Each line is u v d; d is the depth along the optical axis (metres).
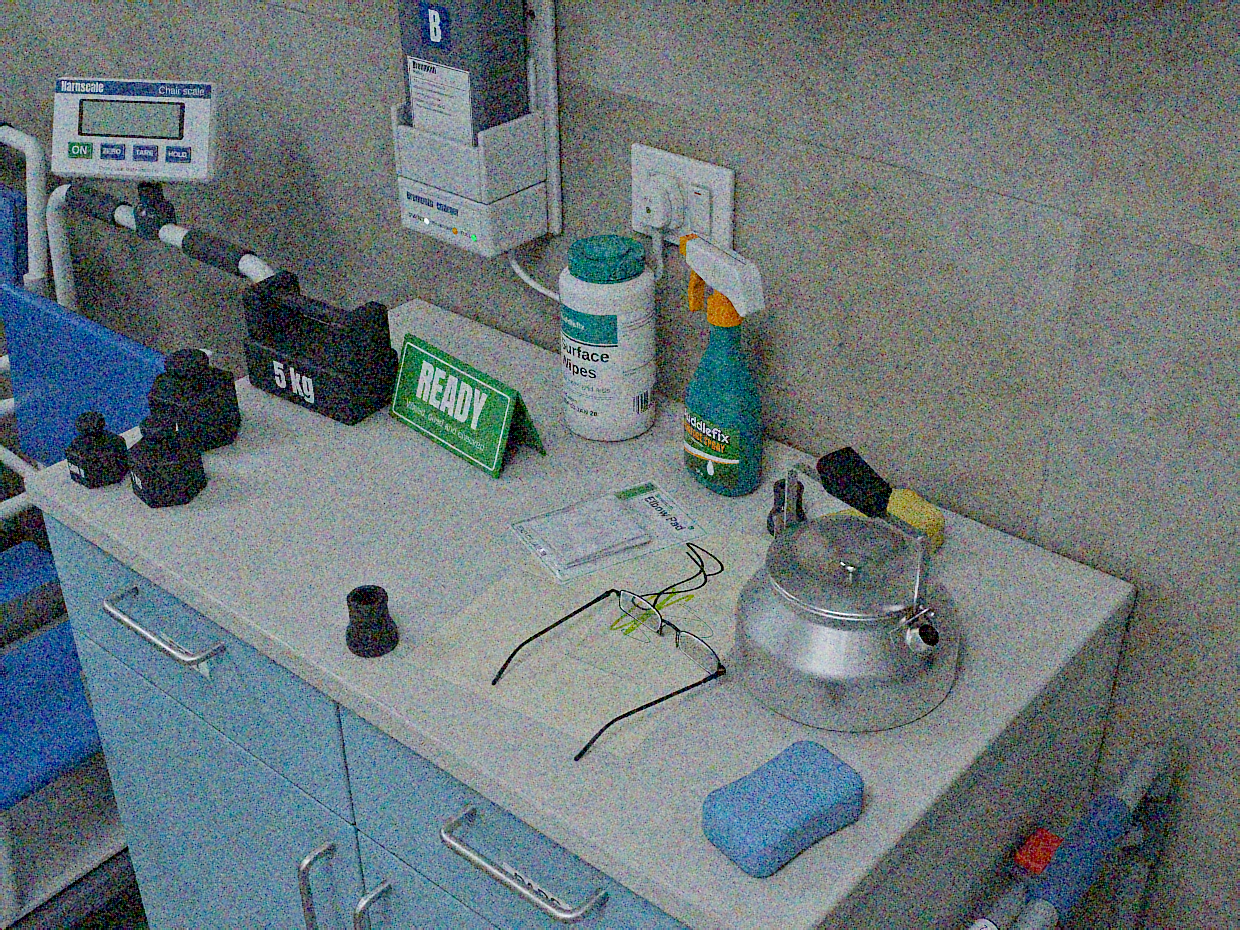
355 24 1.639
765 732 1.119
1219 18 1.037
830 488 1.104
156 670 1.427
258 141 1.847
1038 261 1.209
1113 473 1.244
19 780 1.664
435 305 1.738
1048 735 1.227
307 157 1.794
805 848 1.020
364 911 1.267
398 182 1.543
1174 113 1.086
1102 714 1.331
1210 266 1.115
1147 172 1.118
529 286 1.627
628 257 1.398
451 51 1.426
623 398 1.447
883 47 1.222
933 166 1.237
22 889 1.883
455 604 1.256
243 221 1.941
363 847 1.289
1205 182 1.092
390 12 1.594
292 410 1.535
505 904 1.165
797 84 1.292
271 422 1.515
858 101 1.259
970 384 1.302
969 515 1.361
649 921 1.040
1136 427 1.212
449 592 1.270
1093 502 1.268
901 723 1.119
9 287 1.883
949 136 1.216
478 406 1.428
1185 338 1.152
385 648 1.198
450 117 1.464
